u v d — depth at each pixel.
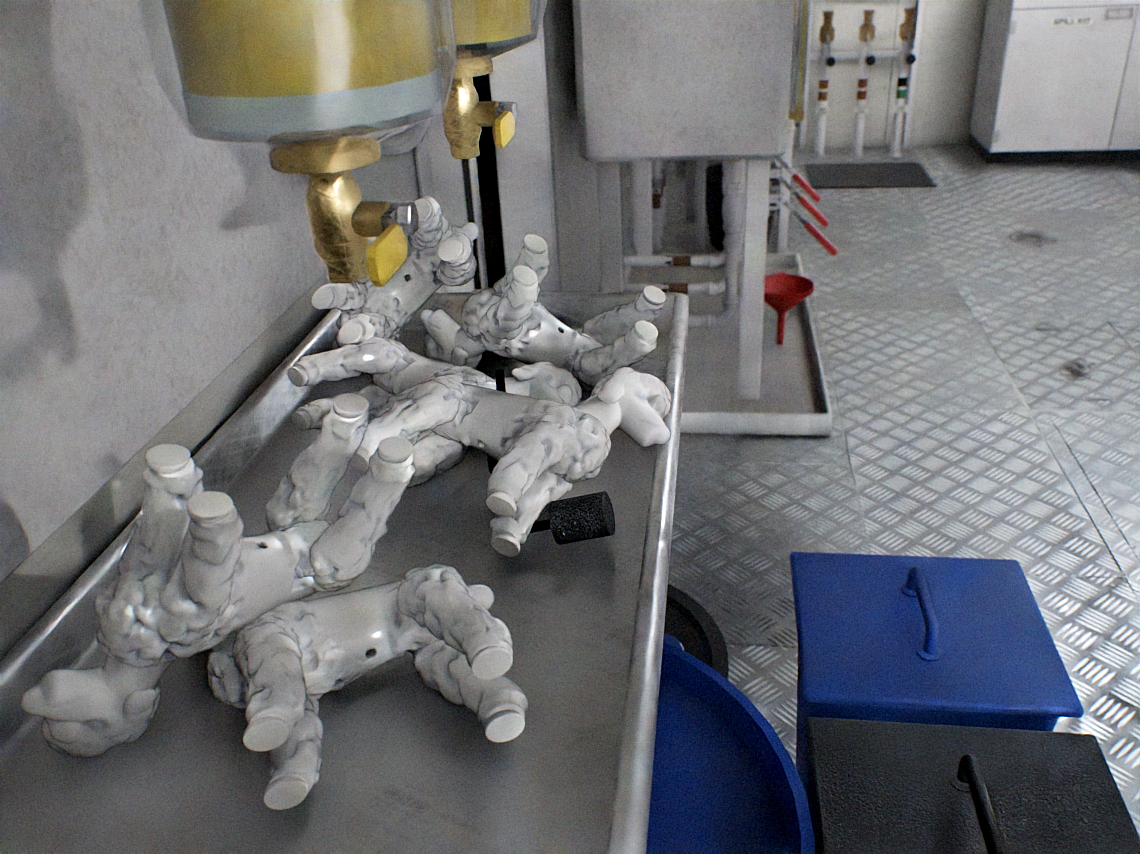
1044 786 0.836
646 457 0.656
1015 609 1.040
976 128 4.537
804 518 1.989
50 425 0.480
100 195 0.515
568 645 0.494
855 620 1.038
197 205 0.611
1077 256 3.266
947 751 0.875
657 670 0.445
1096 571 1.791
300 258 0.764
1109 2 3.969
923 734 0.894
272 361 0.748
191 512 0.373
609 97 1.998
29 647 0.467
